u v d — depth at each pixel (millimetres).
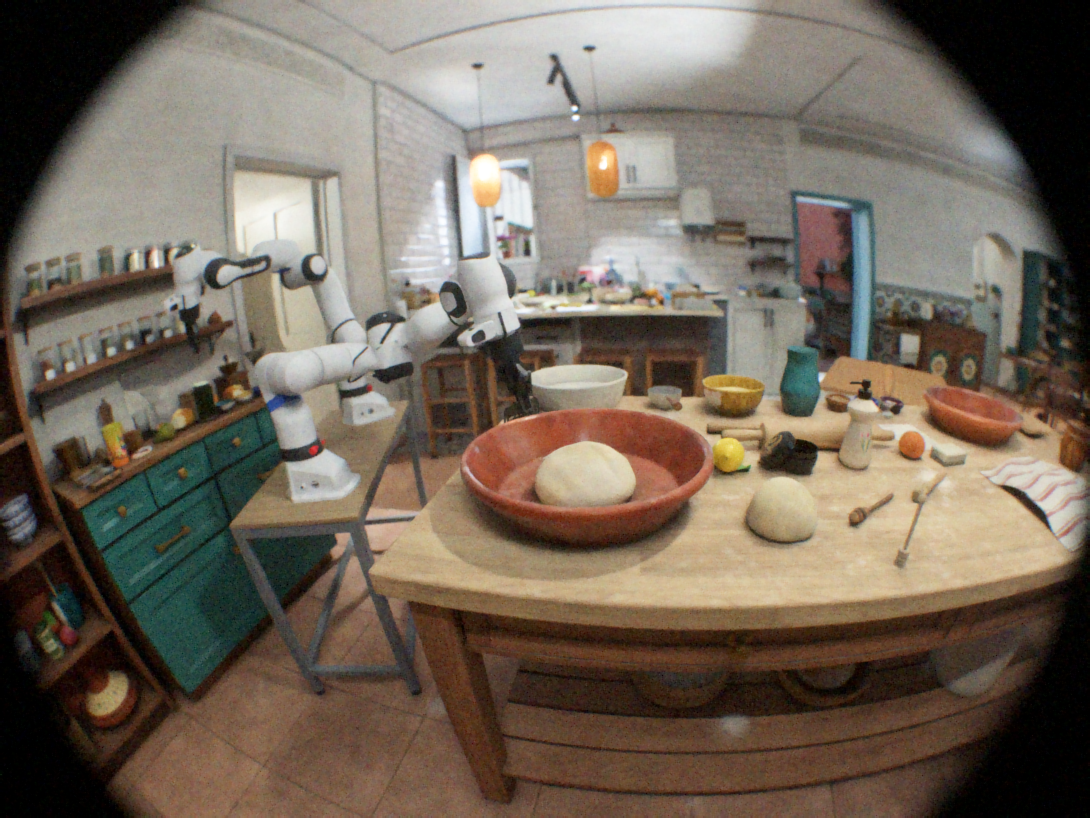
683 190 3681
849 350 4751
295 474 1064
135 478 933
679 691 917
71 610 743
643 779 756
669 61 2441
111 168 874
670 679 1002
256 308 2825
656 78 2798
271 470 1508
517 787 920
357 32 1713
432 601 561
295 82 1711
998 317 3461
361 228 2695
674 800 825
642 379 3017
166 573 1026
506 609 533
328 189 2360
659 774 761
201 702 1067
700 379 2531
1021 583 334
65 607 722
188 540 1125
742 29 1736
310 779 886
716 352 3938
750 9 1492
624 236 4207
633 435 838
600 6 1718
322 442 1114
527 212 7714
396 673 1197
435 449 3084
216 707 1065
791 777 662
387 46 1987
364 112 2455
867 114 2551
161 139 1058
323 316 1522
